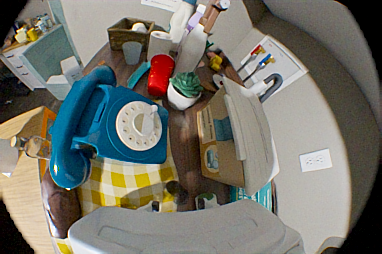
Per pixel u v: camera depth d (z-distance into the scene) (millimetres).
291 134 244
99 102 100
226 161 137
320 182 103
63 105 58
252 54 350
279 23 201
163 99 252
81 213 68
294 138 230
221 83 389
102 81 115
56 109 642
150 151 139
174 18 264
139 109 140
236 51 508
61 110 56
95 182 115
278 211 203
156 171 176
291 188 195
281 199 215
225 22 351
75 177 58
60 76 500
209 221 61
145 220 61
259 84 343
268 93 308
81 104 77
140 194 143
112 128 99
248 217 53
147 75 264
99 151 80
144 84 247
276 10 157
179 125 241
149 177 165
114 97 110
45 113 175
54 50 350
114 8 208
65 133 55
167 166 188
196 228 53
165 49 254
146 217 66
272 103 329
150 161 136
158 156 151
